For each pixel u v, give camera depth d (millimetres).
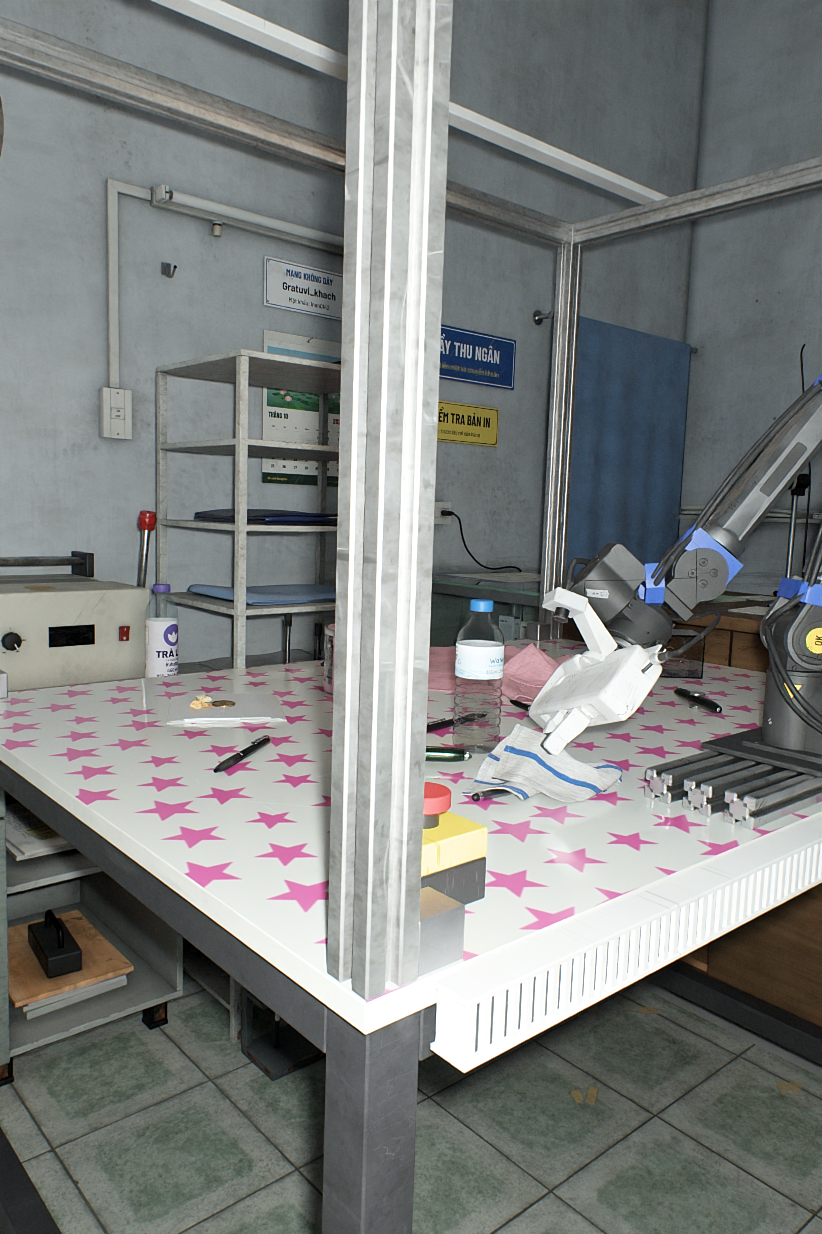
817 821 855
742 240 3588
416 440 490
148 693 1304
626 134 3401
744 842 784
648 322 3622
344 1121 551
